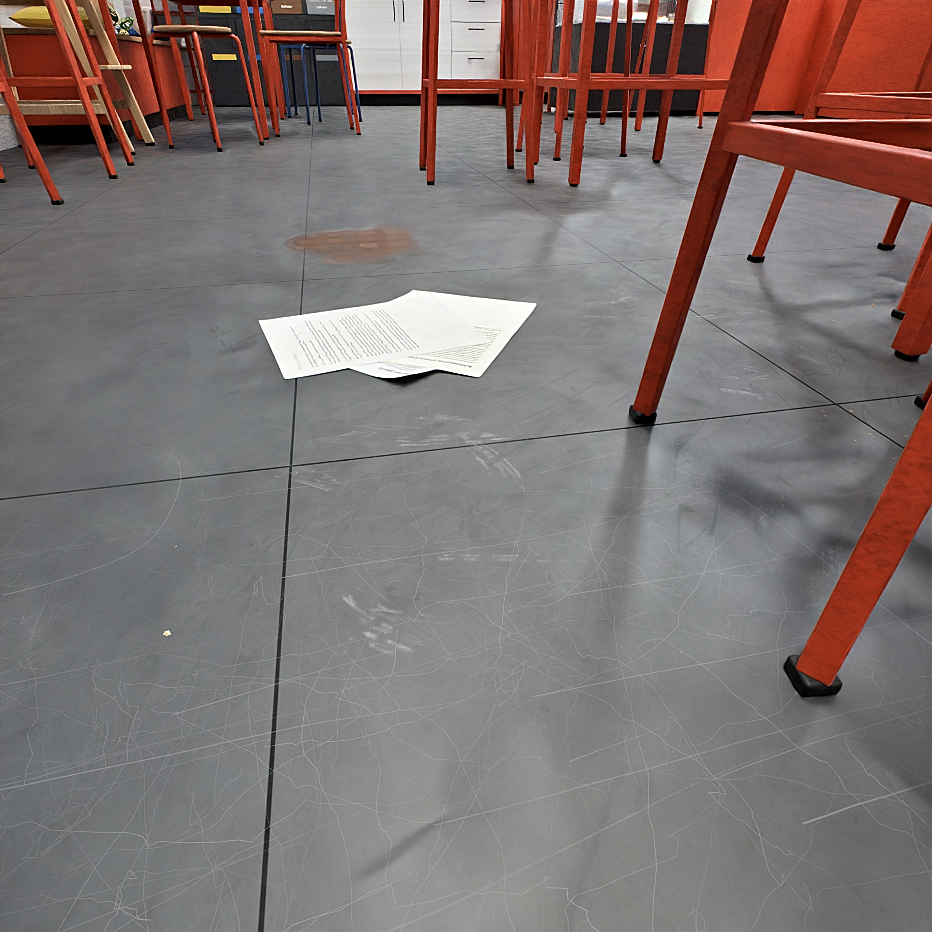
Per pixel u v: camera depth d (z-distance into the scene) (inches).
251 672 14.41
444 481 21.08
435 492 20.53
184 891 10.58
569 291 39.03
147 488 20.67
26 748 12.79
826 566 17.55
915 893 10.60
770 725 13.30
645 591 16.69
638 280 41.11
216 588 16.72
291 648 15.01
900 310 34.72
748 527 19.03
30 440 23.28
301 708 13.61
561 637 15.33
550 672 14.44
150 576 17.11
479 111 197.61
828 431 24.09
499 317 34.69
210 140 117.43
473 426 24.32
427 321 33.92
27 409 25.38
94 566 17.44
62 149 103.95
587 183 75.48
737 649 15.03
